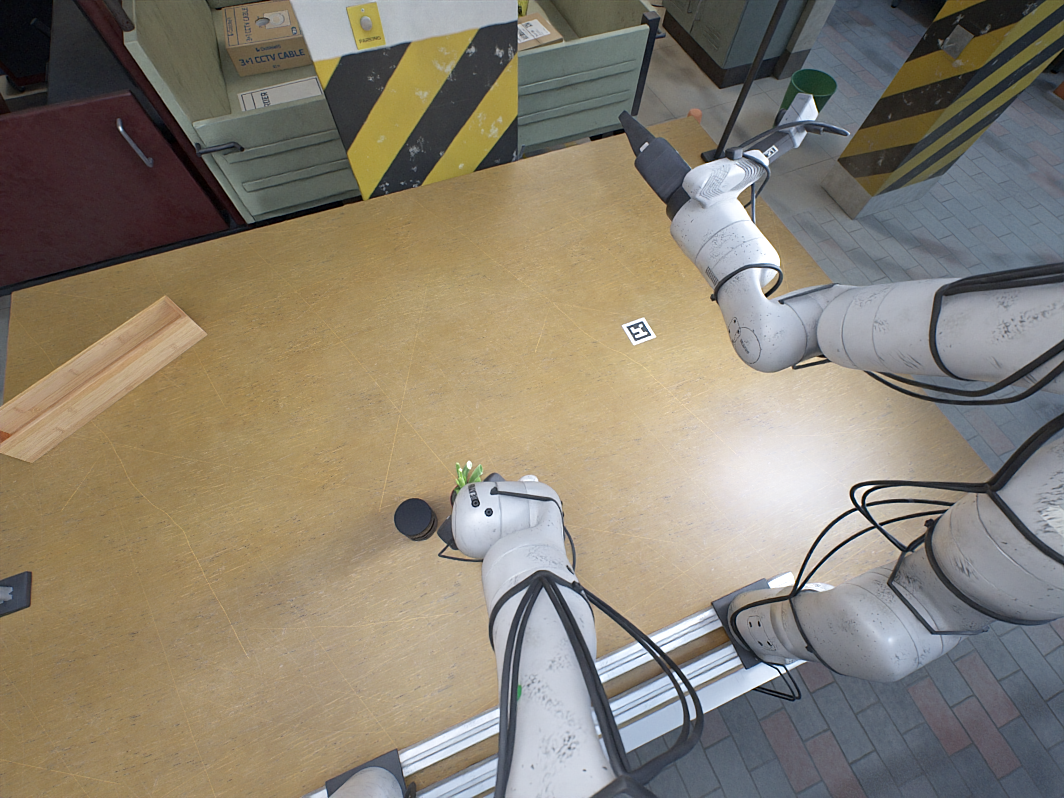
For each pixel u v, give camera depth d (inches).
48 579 31.42
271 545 32.54
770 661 27.01
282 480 34.51
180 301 41.24
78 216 57.49
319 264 43.21
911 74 77.31
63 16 64.89
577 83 62.66
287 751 27.58
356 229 45.10
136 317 37.18
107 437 35.77
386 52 38.85
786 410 37.46
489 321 40.75
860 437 36.55
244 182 57.56
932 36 73.01
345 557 32.26
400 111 43.36
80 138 50.89
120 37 45.74
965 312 11.34
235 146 52.63
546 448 35.83
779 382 38.54
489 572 13.67
